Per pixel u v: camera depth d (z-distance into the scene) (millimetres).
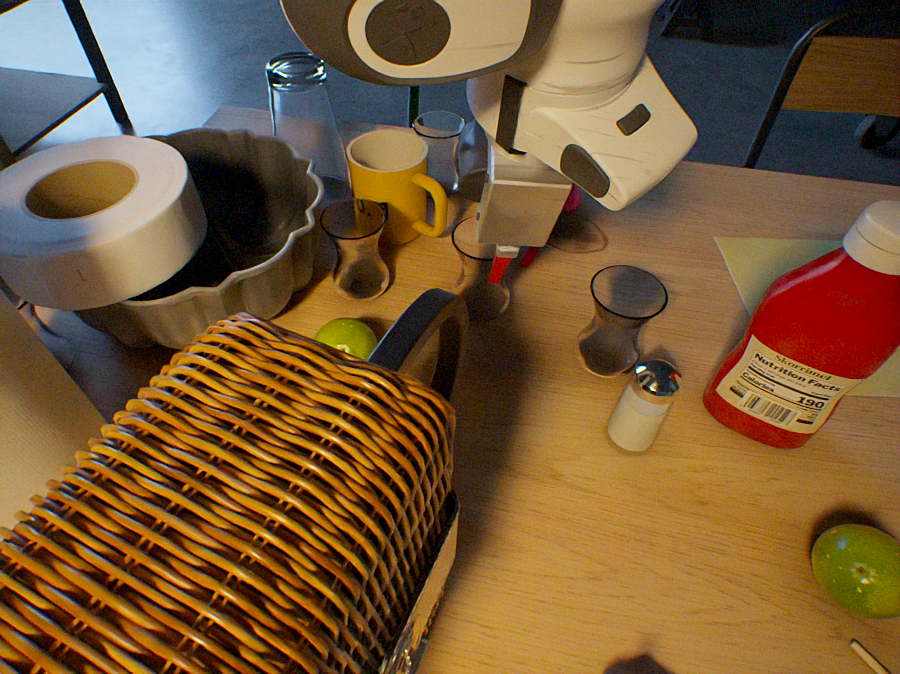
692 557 389
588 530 401
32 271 379
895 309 337
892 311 337
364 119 2274
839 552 349
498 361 504
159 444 159
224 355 178
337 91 2438
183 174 438
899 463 439
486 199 359
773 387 407
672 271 587
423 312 279
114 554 139
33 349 333
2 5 1683
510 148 323
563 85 269
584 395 480
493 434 453
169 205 412
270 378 171
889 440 452
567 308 549
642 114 291
